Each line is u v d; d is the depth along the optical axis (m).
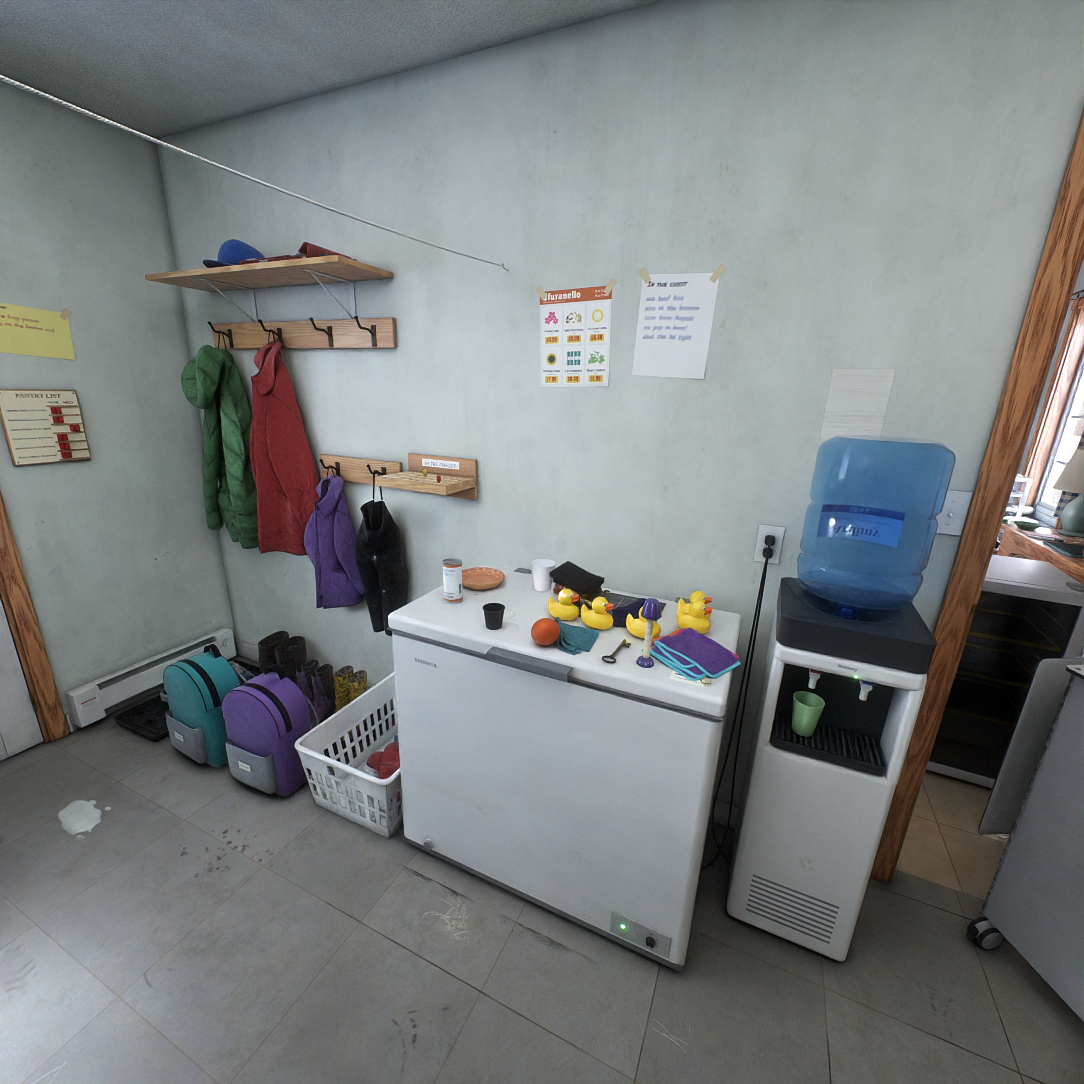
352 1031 1.195
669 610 1.514
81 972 1.295
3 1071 1.106
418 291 1.791
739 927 1.459
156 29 1.458
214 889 1.518
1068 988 1.215
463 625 1.373
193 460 2.463
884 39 1.138
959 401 1.243
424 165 1.665
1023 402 1.183
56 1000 1.235
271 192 1.949
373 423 2.024
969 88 1.102
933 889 1.593
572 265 1.547
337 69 1.615
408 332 1.850
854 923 1.315
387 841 1.697
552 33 1.412
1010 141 1.097
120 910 1.449
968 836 1.793
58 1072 1.108
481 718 1.382
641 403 1.565
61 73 1.686
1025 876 1.315
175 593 2.480
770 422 1.428
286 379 2.079
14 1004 1.225
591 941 1.408
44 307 1.893
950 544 1.324
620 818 1.268
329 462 2.153
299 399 2.159
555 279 1.579
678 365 1.492
